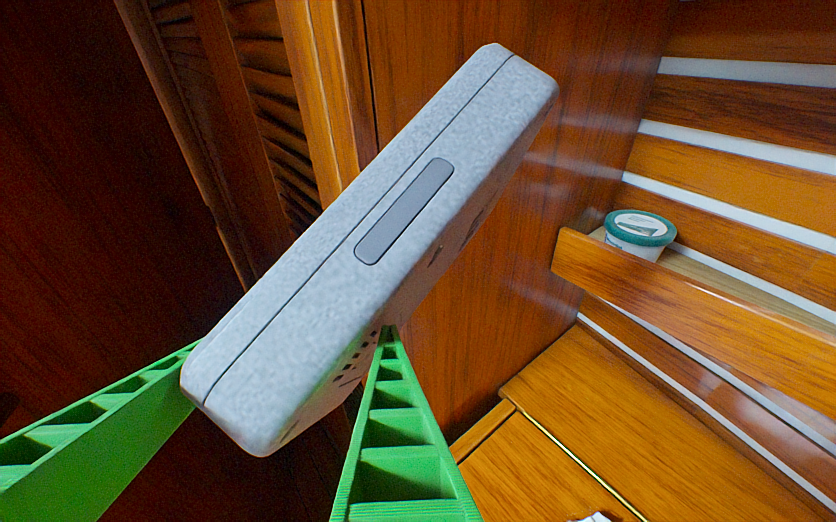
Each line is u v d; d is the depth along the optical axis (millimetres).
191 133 801
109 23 592
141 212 575
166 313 590
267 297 74
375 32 166
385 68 177
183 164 779
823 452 347
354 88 172
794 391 271
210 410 70
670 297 318
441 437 50
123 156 556
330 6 152
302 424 86
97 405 64
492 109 90
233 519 682
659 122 393
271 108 291
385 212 81
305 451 1174
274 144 320
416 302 146
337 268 77
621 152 409
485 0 197
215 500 628
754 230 344
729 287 357
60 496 50
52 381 355
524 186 309
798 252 320
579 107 308
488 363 439
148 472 469
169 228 658
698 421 452
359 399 491
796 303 337
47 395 346
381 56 173
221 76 369
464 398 441
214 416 70
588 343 566
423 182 83
